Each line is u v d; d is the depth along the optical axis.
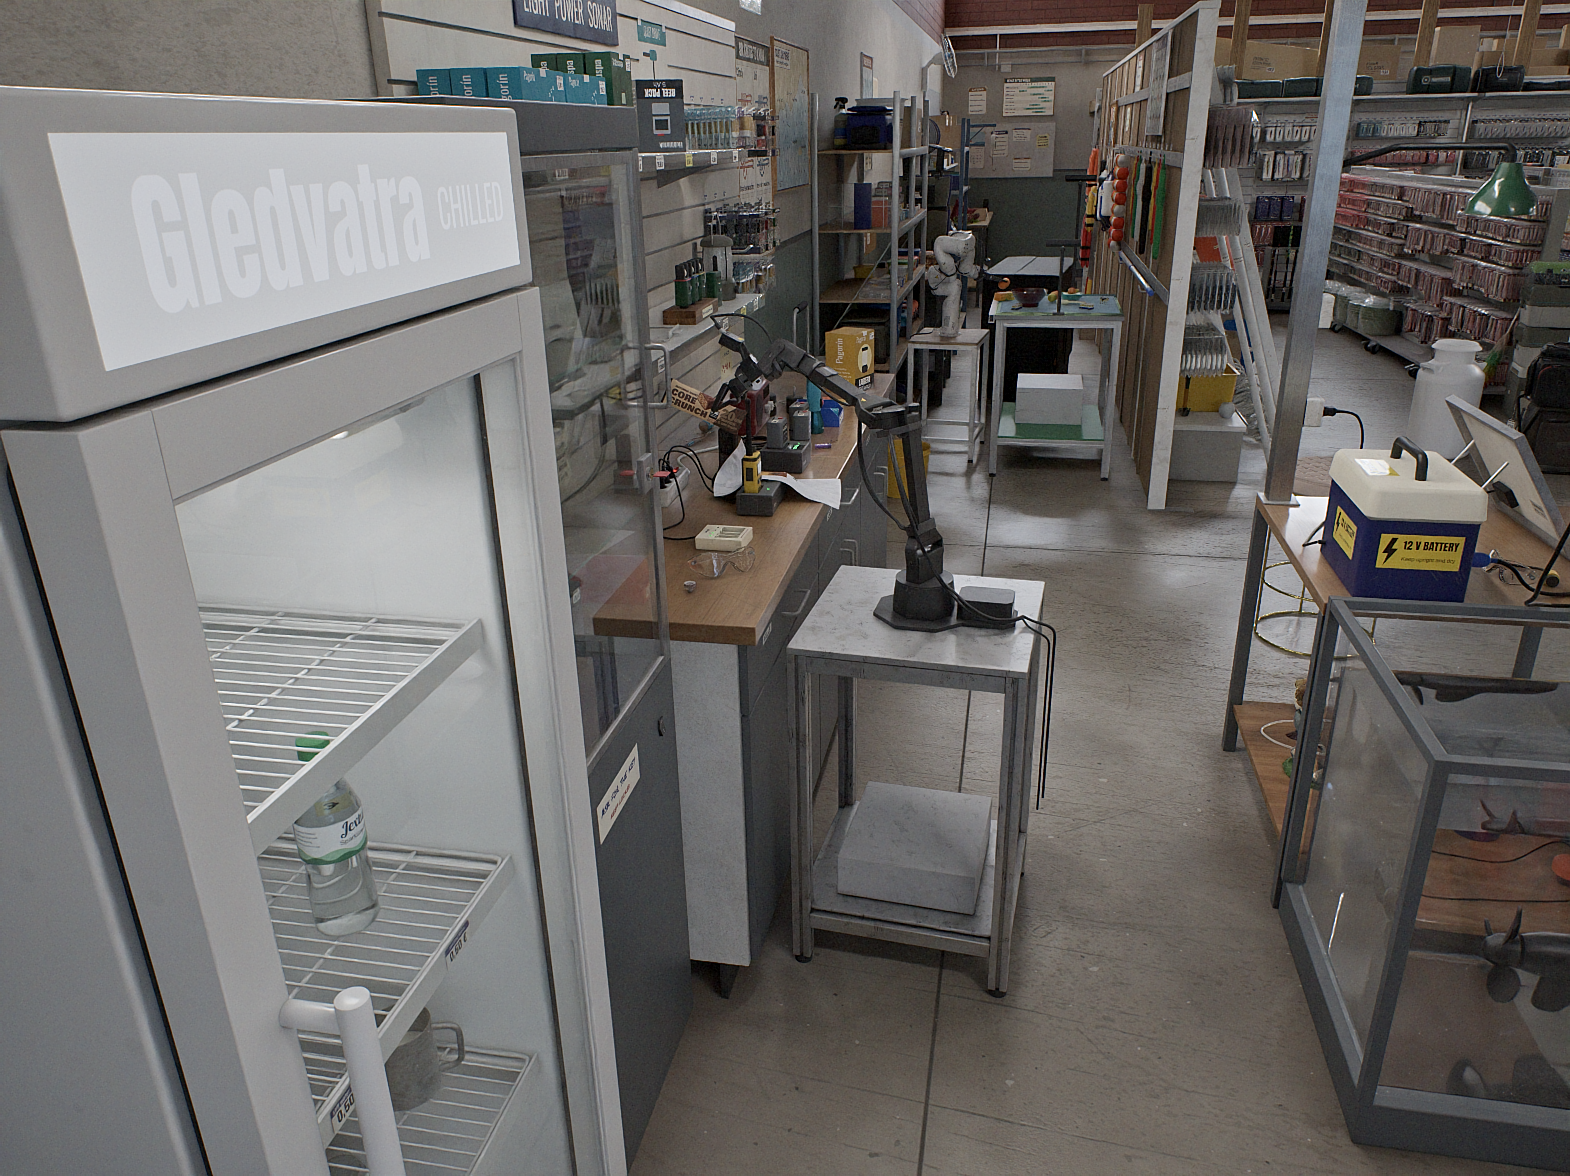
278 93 1.629
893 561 4.956
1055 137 13.869
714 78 3.756
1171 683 3.813
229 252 0.642
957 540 5.195
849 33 6.640
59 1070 0.724
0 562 0.580
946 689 3.805
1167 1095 2.188
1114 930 2.642
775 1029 2.371
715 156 2.997
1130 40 13.327
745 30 4.244
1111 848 2.944
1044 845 2.963
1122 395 7.148
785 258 5.191
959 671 2.183
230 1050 0.685
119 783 0.621
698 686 2.175
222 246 0.636
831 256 6.444
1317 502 3.050
